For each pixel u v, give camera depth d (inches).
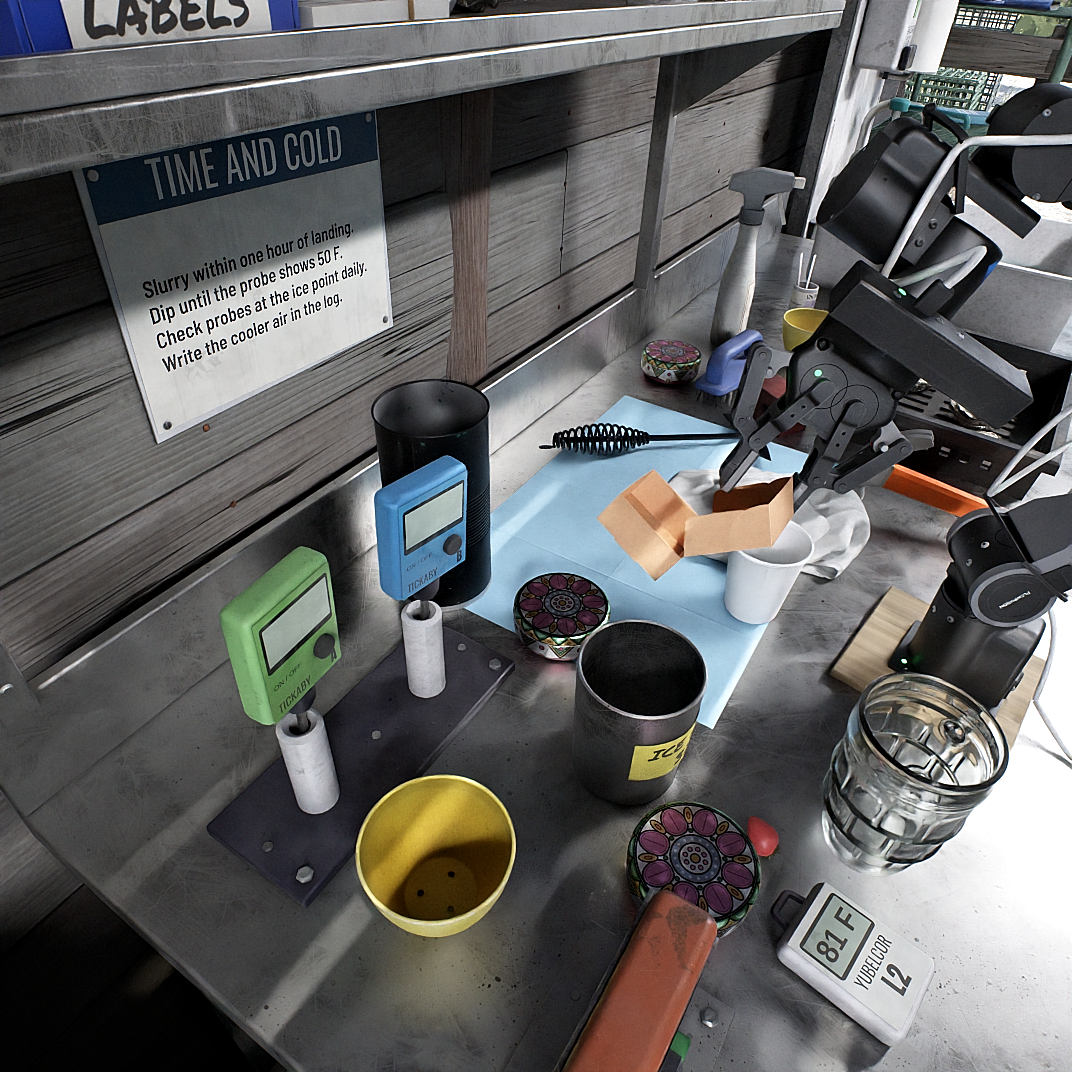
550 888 20.43
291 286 27.62
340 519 28.84
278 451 30.32
